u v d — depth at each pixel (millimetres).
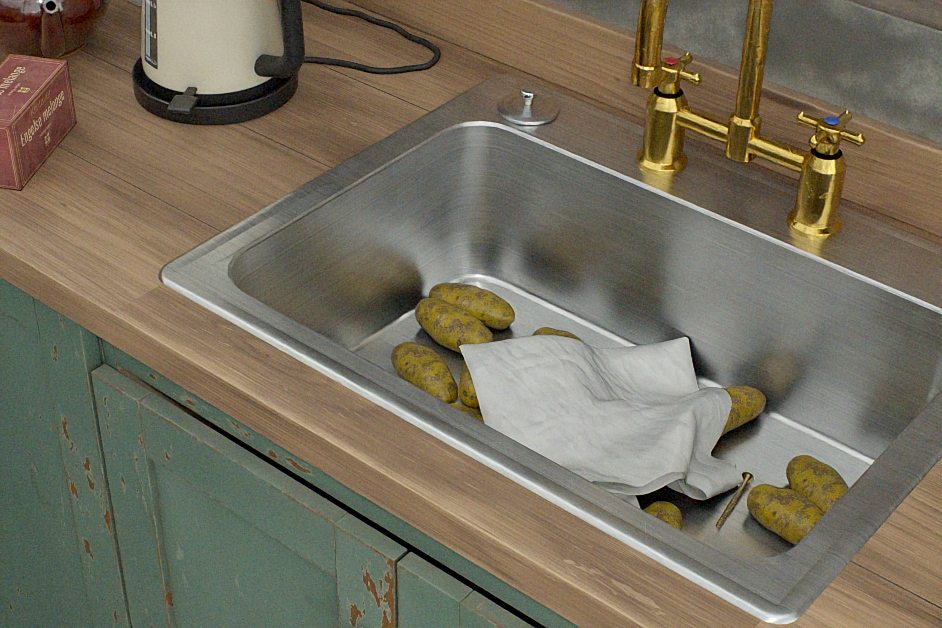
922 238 1553
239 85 1705
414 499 1266
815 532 1228
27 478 1798
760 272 1576
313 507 1417
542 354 1604
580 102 1758
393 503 1289
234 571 1580
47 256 1512
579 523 1235
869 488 1269
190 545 1615
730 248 1588
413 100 1764
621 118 1731
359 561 1403
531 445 1536
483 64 1834
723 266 1603
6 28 1761
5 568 1963
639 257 1670
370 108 1748
